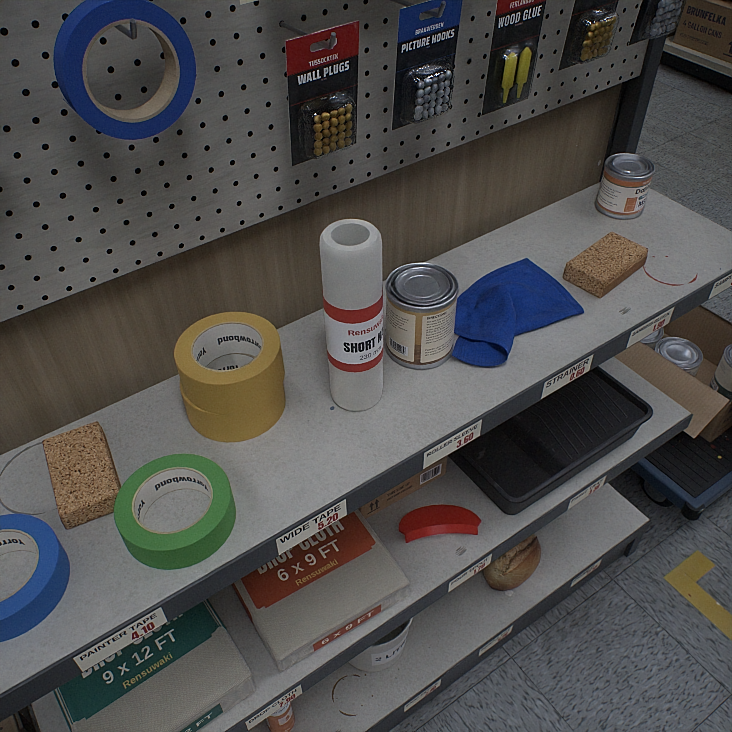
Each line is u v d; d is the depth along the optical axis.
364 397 0.830
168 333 0.907
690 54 3.350
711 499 1.582
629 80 1.126
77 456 0.776
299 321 0.966
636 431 1.280
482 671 1.485
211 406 0.782
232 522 0.737
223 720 0.953
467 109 0.938
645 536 1.697
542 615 1.566
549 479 1.133
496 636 1.403
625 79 1.091
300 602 1.020
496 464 1.233
